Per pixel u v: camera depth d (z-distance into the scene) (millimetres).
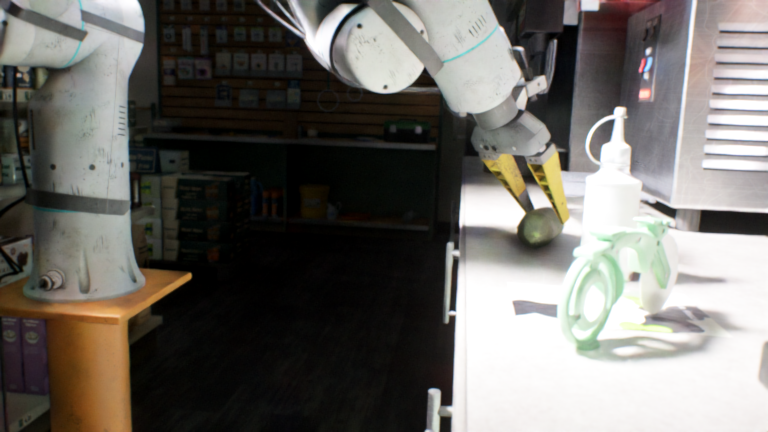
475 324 558
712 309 623
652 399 425
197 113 5580
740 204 977
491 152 874
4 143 2156
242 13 5391
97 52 854
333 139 5299
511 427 382
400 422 2236
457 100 800
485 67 767
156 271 1028
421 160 5415
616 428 385
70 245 865
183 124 5612
